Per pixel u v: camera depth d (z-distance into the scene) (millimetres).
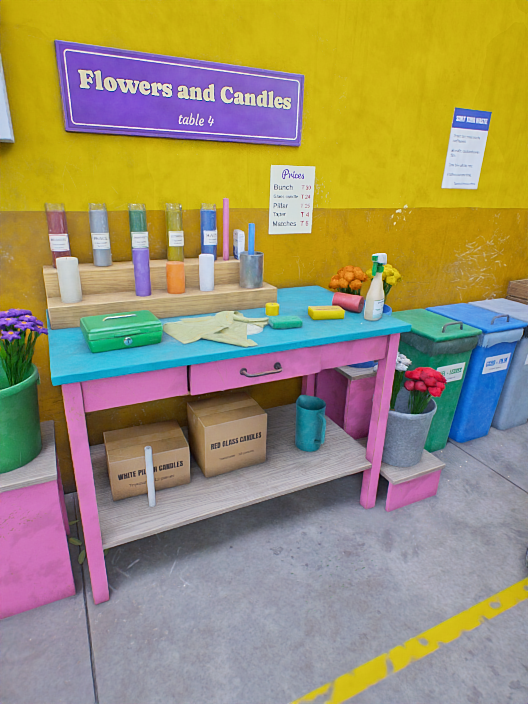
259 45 1535
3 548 1214
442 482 1933
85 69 1331
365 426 1995
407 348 1999
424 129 1945
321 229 1892
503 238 2404
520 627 1312
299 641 1253
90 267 1459
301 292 1842
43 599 1325
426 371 1622
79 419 1117
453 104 1967
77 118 1364
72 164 1414
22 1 1230
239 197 1688
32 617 1296
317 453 1735
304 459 1696
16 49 1259
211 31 1456
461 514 1751
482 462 2082
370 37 1697
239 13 1474
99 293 1460
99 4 1305
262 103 1590
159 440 1522
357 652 1229
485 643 1263
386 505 1750
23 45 1262
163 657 1200
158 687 1130
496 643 1264
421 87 1867
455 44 1868
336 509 1756
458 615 1341
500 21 1926
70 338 1261
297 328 1403
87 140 1409
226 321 1426
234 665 1186
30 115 1324
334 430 1897
